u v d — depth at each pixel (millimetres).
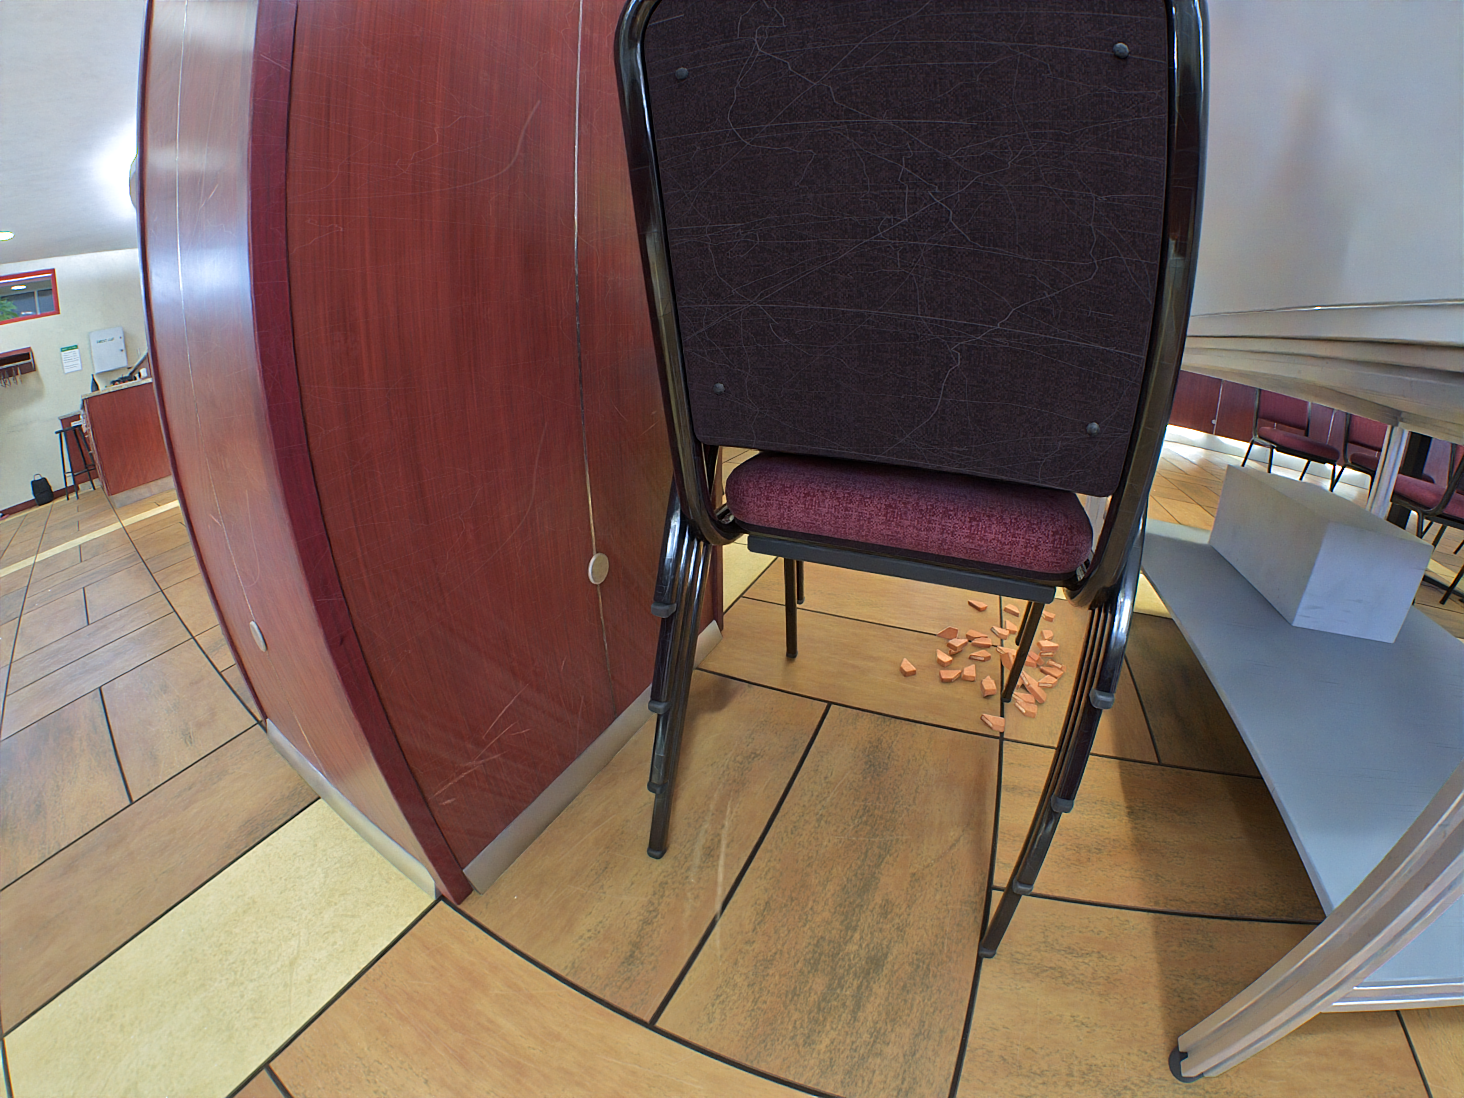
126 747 607
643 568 823
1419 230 142
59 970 233
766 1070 356
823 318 351
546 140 457
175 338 394
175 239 329
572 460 630
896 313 327
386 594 419
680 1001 429
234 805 571
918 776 731
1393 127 133
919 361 340
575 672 701
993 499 446
